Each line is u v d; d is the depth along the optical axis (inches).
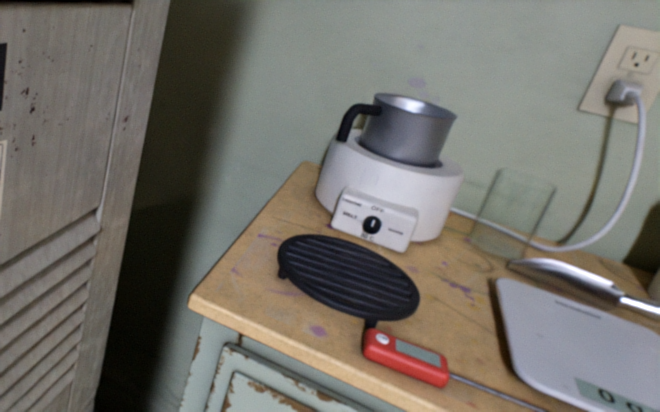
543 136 29.19
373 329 17.71
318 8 32.77
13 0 8.82
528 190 30.14
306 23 33.31
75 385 16.43
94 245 14.43
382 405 17.30
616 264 28.28
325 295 18.95
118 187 14.53
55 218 12.04
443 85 30.75
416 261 24.31
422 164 25.82
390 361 16.76
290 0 33.40
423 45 30.71
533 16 28.08
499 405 16.31
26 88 9.62
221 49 36.21
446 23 29.93
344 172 26.47
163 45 38.07
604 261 28.36
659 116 26.78
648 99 26.68
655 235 28.04
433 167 26.40
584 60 27.58
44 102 10.25
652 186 27.59
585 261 27.89
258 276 20.64
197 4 36.19
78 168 12.24
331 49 33.02
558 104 28.53
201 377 20.35
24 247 11.28
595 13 26.92
